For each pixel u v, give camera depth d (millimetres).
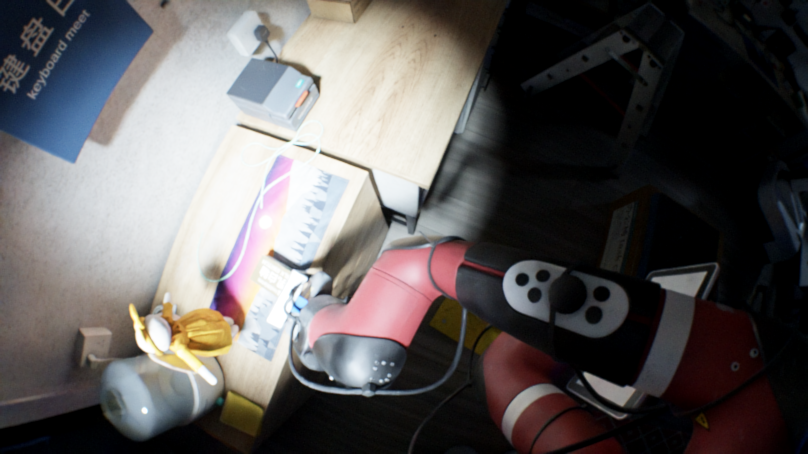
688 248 1037
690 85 1283
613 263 1277
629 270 1128
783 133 1007
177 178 656
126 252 562
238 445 613
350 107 744
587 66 1102
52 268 364
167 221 672
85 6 220
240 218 706
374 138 727
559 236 1473
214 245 698
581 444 191
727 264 1397
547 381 415
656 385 173
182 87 549
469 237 1487
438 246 335
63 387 402
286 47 791
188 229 707
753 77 1104
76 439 834
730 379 126
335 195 706
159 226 649
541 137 1564
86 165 392
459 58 762
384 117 736
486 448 1310
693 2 883
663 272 415
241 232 699
